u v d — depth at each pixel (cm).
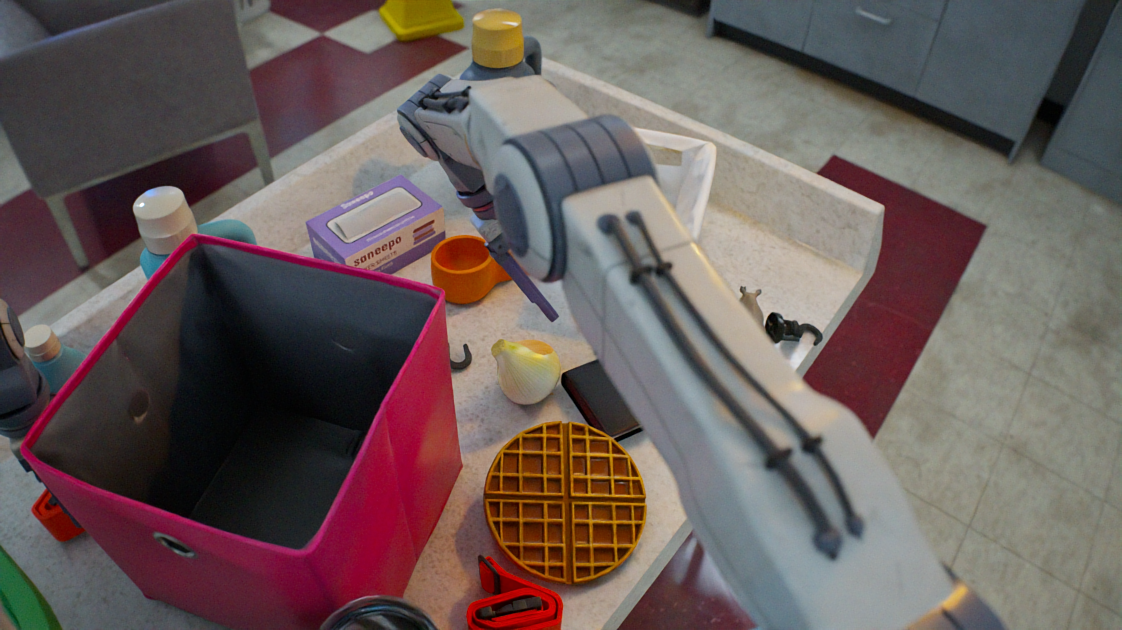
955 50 270.3
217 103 218.5
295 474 86.8
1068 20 237.6
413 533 76.9
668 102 298.3
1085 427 196.6
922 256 242.2
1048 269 240.7
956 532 175.0
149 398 72.0
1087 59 280.5
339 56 317.7
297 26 336.9
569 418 94.7
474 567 81.2
